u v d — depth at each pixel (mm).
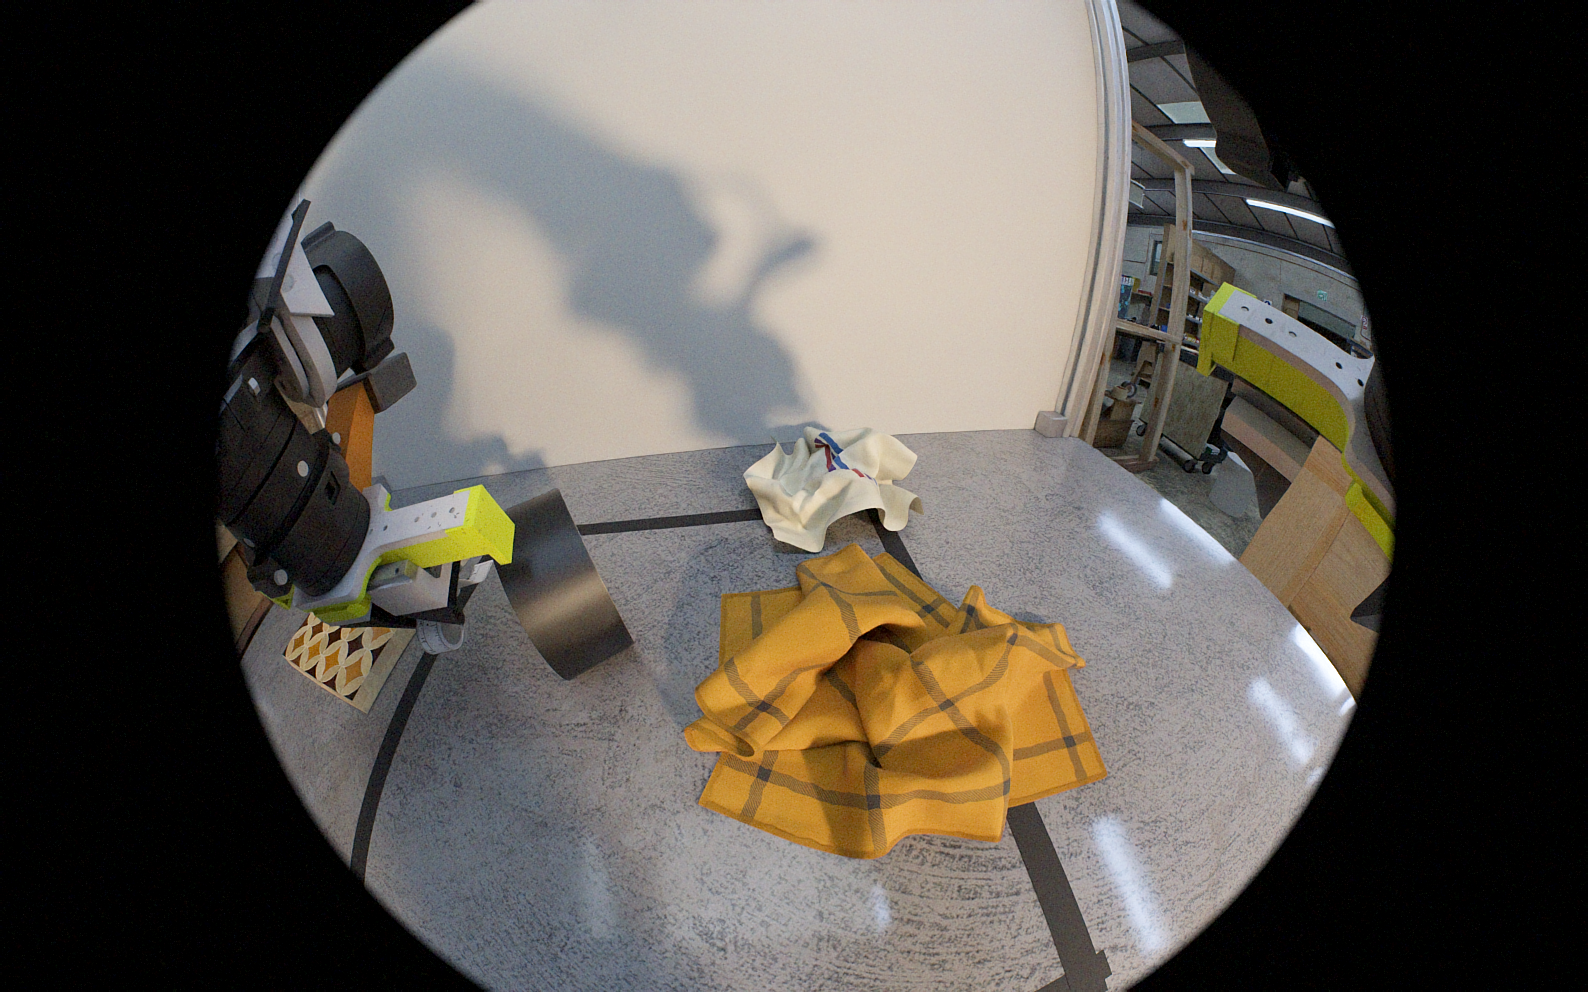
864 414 518
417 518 107
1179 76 945
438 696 178
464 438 419
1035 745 173
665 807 152
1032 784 153
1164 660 202
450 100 169
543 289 348
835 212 364
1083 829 124
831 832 144
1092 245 401
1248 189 1723
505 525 138
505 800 135
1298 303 2240
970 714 177
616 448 480
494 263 313
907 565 313
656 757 176
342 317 66
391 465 403
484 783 139
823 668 217
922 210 372
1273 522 521
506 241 303
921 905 109
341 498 79
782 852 137
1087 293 440
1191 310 3581
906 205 367
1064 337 492
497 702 188
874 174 342
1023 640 190
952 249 403
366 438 110
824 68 261
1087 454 503
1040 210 377
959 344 479
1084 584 281
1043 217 383
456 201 253
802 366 465
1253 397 75
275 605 176
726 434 500
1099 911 81
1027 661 192
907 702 175
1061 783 149
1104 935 68
